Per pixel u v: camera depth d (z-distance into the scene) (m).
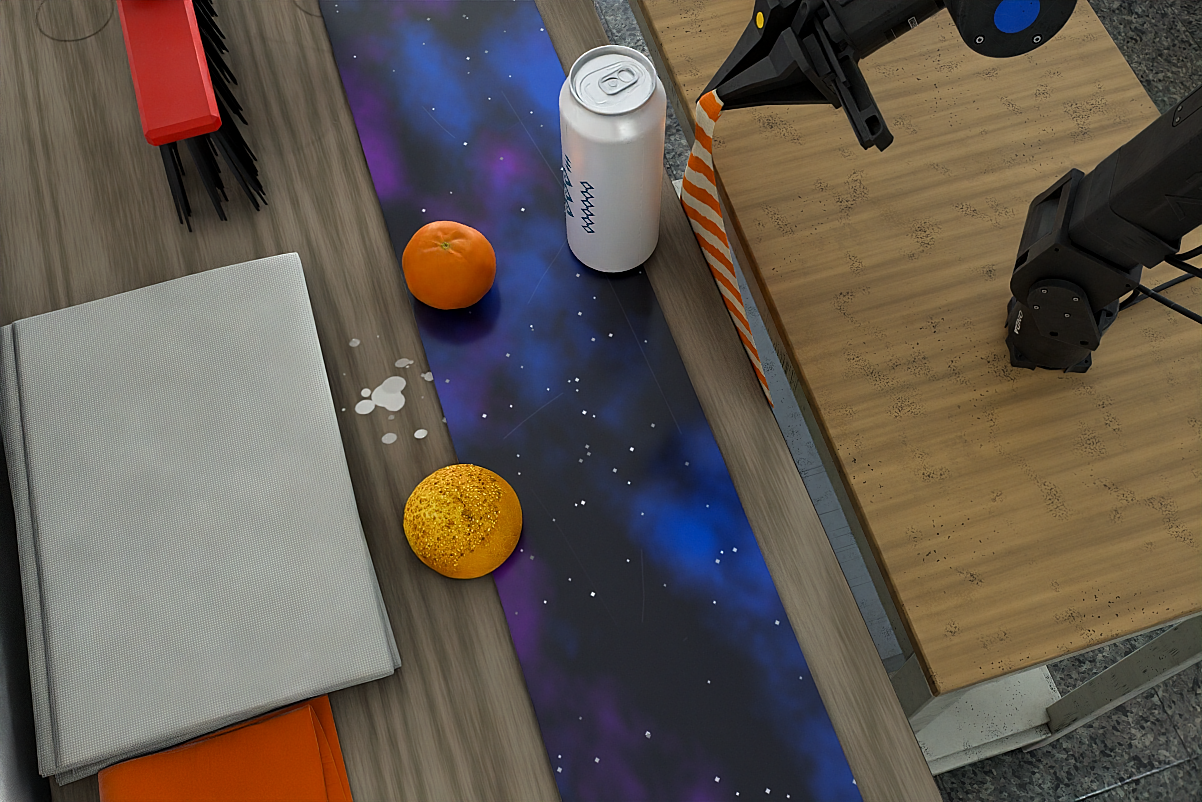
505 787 0.706
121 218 0.885
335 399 0.819
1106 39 0.987
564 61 0.949
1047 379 0.849
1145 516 0.804
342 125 0.922
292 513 0.756
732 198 0.919
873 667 0.736
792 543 0.771
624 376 0.821
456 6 0.970
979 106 0.957
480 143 0.909
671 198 0.890
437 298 0.811
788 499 0.785
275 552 0.745
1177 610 0.775
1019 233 0.904
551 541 0.769
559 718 0.720
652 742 0.713
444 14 0.966
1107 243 0.715
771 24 0.708
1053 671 1.573
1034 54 0.981
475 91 0.931
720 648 0.738
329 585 0.735
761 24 0.710
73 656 0.718
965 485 0.814
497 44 0.952
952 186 0.923
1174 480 0.815
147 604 0.732
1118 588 0.782
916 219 0.910
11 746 0.711
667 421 0.806
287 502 0.760
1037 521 0.803
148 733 0.696
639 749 0.712
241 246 0.874
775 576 0.762
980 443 0.828
